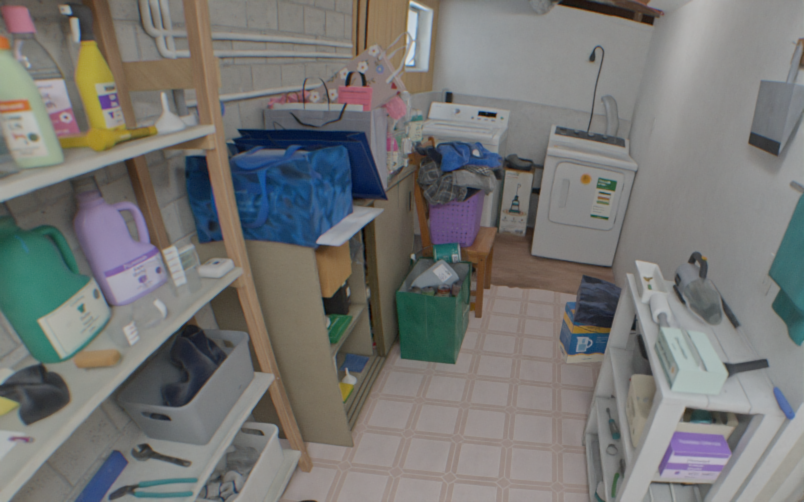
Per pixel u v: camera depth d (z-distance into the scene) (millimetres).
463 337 2355
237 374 1036
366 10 1612
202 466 878
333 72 1559
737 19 1426
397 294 1903
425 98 2850
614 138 3370
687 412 1395
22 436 417
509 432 1934
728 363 1052
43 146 364
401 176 1732
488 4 2699
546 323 2700
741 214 1383
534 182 3733
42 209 522
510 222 3681
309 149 1066
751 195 1317
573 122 3391
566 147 2994
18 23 341
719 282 1528
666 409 990
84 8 429
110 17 507
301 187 973
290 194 982
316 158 1044
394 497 1540
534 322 2681
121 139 500
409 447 1738
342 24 1485
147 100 699
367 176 1248
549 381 2270
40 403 441
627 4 2680
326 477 1521
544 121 3363
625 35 2967
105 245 626
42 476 589
